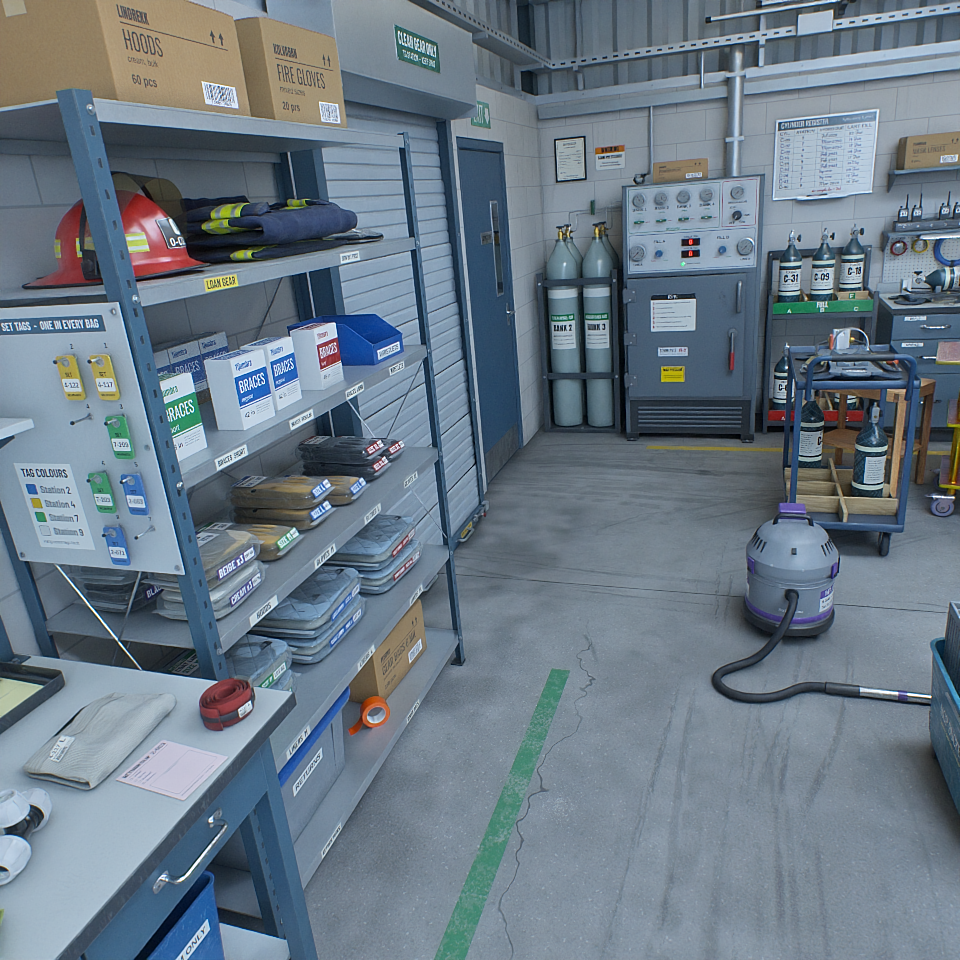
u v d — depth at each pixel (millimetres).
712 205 4946
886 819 2176
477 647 3190
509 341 5323
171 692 1493
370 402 3221
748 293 5061
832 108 5154
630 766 2460
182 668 1949
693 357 5273
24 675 1582
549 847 2181
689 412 5458
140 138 1834
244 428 1766
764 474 4771
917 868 2016
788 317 5187
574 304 5674
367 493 2397
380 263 3275
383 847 2231
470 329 4497
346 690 2268
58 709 1470
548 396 5906
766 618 3034
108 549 1534
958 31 4940
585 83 5693
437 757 2575
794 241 5121
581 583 3637
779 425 5459
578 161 5755
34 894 1059
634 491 4683
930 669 2802
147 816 1182
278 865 1552
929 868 2013
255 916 1884
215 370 1734
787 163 5338
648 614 3324
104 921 1033
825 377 3474
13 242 1680
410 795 2419
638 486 4756
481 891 2060
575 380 5861
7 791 1117
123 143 1906
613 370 5773
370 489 2429
